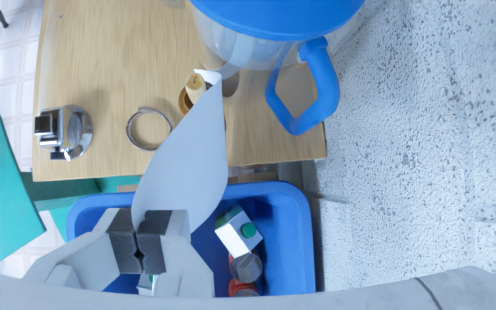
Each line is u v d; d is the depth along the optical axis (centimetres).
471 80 14.7
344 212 36.4
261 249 70.8
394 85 23.3
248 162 39.9
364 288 5.2
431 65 18.1
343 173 36.4
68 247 7.2
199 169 25.2
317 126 41.2
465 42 14.6
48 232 115.7
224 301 5.0
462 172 16.5
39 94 38.3
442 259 17.9
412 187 21.9
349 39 31.6
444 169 17.9
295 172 59.9
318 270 47.9
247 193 42.5
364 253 31.0
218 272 72.5
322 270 45.8
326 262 43.8
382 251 27.0
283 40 16.8
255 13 15.7
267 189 42.8
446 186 17.7
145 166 38.7
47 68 38.8
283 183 43.1
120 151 38.6
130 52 40.1
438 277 5.2
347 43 32.3
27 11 124.3
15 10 123.7
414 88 20.6
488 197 13.9
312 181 49.2
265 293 69.3
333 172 39.6
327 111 20.8
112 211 9.3
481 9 12.6
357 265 32.8
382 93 25.5
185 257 7.2
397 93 23.0
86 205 40.3
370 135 28.6
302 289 42.9
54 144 32.8
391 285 5.2
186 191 24.5
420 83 19.7
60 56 39.1
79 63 39.3
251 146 40.2
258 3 15.6
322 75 18.9
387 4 22.2
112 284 49.1
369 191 29.6
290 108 41.2
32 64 122.1
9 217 49.9
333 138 38.7
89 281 7.6
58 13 39.7
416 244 21.3
